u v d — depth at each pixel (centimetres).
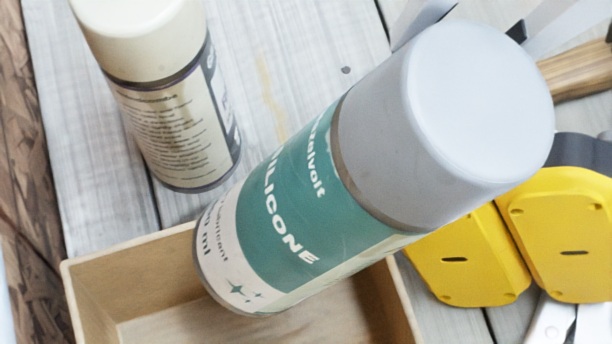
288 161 44.4
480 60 38.4
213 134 66.4
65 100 75.8
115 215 71.9
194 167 68.6
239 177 72.4
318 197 42.3
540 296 66.1
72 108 75.5
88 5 54.8
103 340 62.3
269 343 67.1
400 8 76.7
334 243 43.6
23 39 78.4
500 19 75.6
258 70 75.6
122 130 74.5
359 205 40.8
